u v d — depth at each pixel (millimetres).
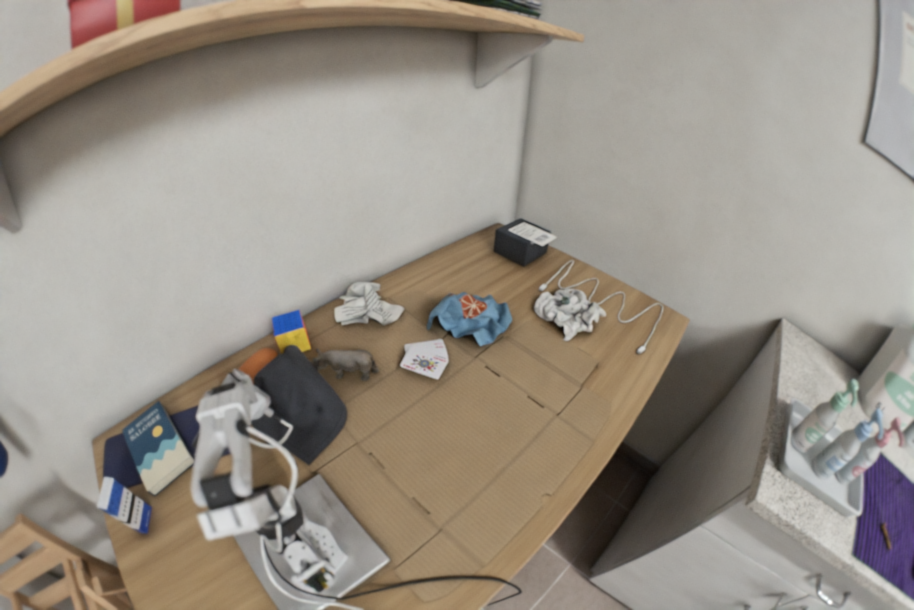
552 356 707
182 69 352
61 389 388
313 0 269
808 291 593
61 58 115
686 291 883
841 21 212
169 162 420
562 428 578
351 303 760
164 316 532
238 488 235
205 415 301
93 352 433
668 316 818
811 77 365
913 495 206
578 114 871
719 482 535
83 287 382
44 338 339
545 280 914
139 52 215
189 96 387
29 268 283
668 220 835
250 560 368
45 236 293
